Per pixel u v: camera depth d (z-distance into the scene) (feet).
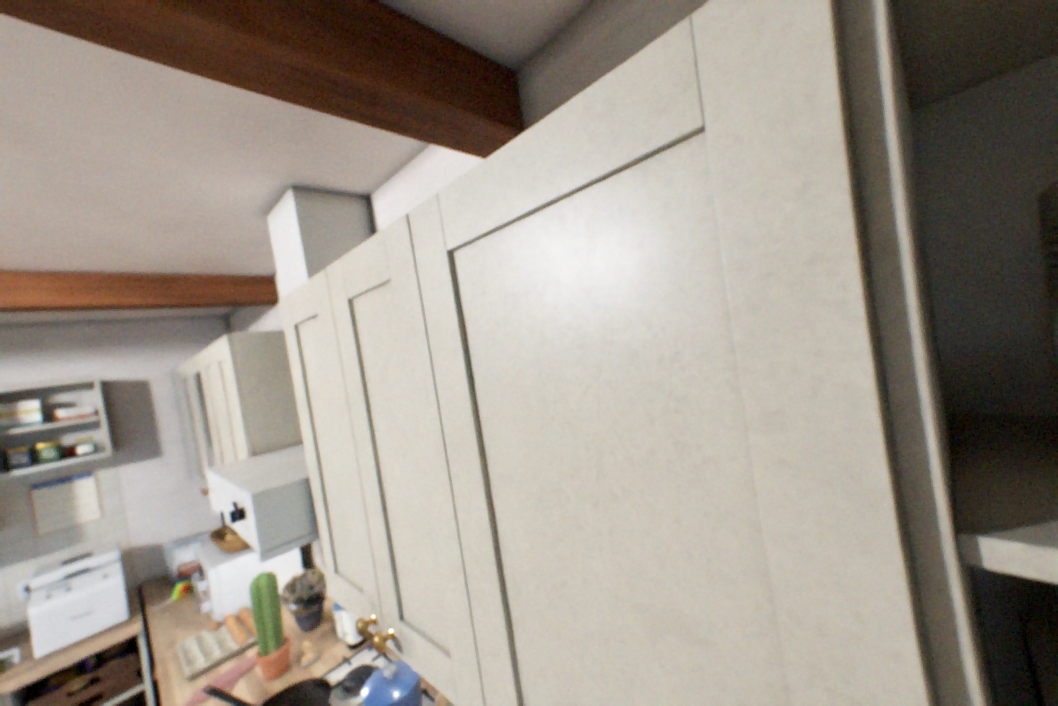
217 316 9.547
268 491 3.028
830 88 0.751
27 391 7.570
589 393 1.244
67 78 2.334
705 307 0.973
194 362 6.398
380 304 2.096
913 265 0.755
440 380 1.754
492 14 2.270
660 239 1.029
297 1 1.799
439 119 2.408
